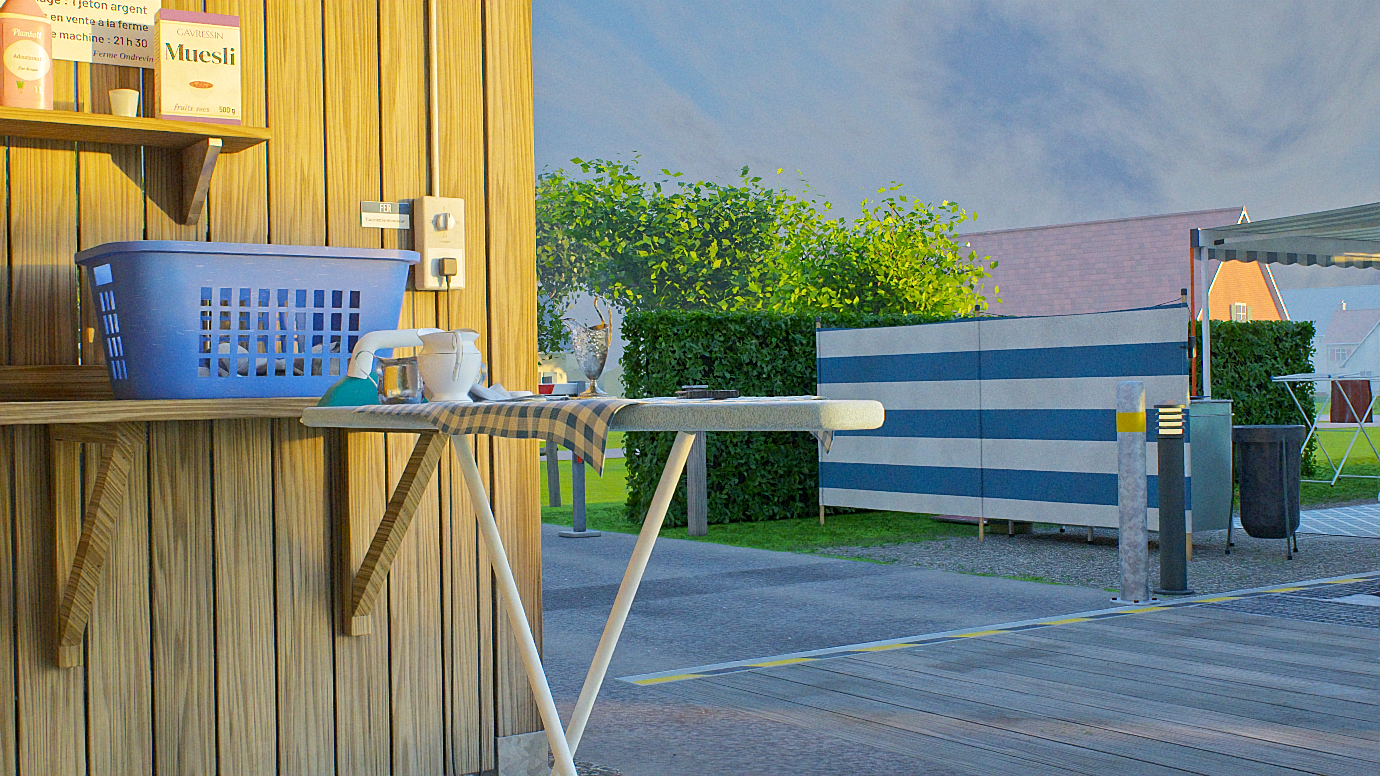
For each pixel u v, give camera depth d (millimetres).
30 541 2957
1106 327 8302
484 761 3492
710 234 43526
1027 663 5069
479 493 2277
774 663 5146
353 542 3276
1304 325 14309
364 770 3331
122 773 3046
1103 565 7758
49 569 2975
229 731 3167
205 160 3014
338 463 3307
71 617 2891
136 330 2699
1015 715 4270
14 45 2826
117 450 2623
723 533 9889
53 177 2989
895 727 4156
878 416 1649
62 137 2963
